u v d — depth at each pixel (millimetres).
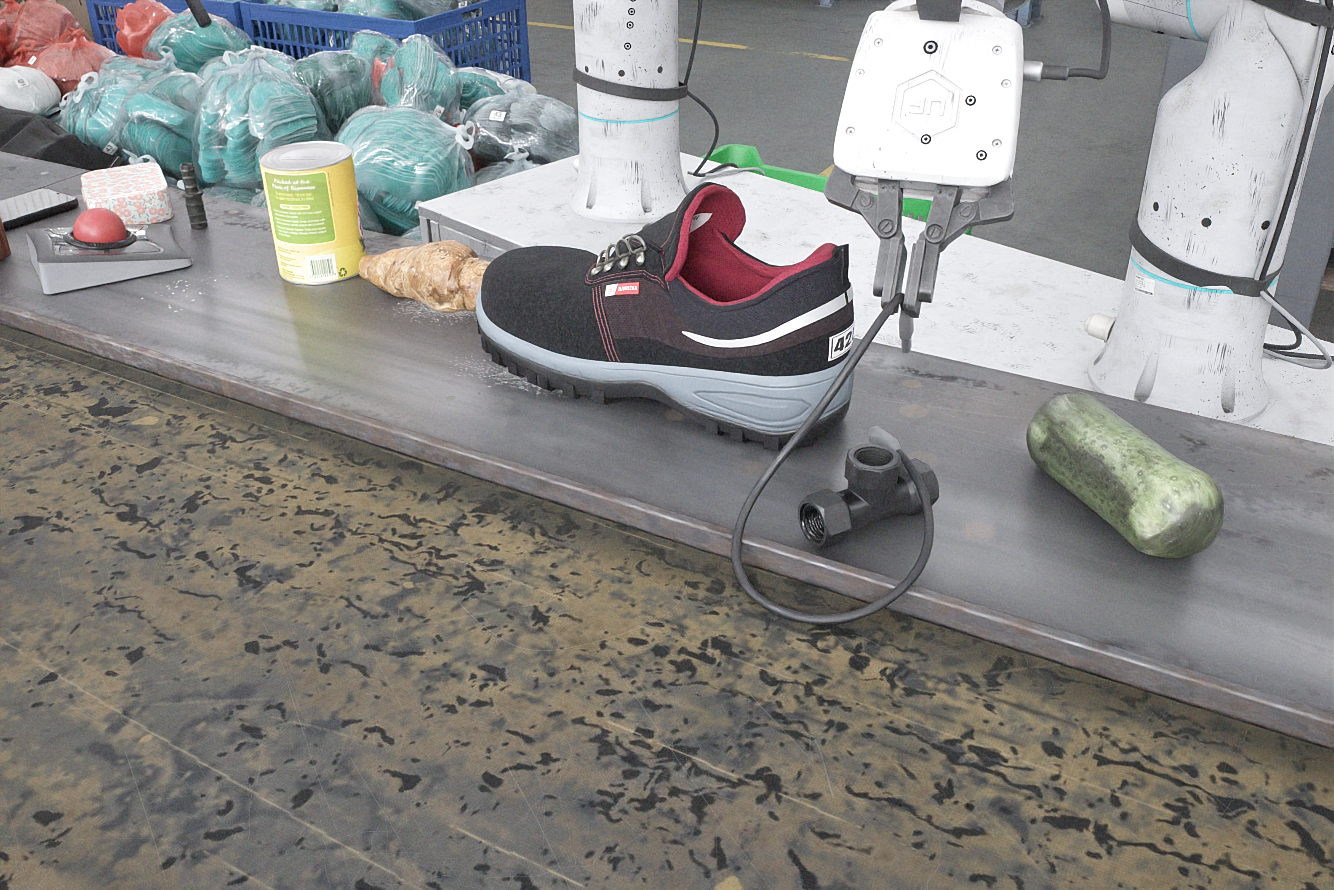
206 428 811
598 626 629
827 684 589
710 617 634
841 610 638
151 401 845
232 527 710
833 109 4172
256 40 4204
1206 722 562
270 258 1071
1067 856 497
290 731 564
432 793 531
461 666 603
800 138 3882
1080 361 1147
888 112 681
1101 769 538
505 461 748
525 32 4303
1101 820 513
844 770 540
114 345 899
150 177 1173
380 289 1008
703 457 772
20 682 594
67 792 531
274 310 975
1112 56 4831
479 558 681
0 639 623
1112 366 1084
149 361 885
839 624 628
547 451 780
